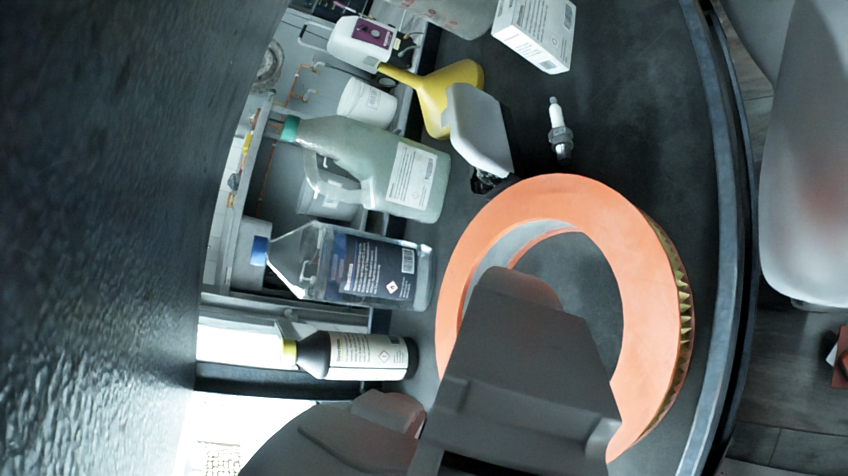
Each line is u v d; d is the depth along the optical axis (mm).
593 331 244
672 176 205
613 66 258
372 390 118
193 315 333
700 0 379
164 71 93
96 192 66
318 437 52
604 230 201
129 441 95
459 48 520
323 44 2164
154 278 152
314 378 483
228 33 168
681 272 180
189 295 291
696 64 185
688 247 189
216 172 335
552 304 82
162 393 175
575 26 302
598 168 265
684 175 196
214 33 138
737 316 145
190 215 236
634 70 238
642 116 230
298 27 1970
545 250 303
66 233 51
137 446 105
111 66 52
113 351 90
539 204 254
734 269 135
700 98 184
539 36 277
